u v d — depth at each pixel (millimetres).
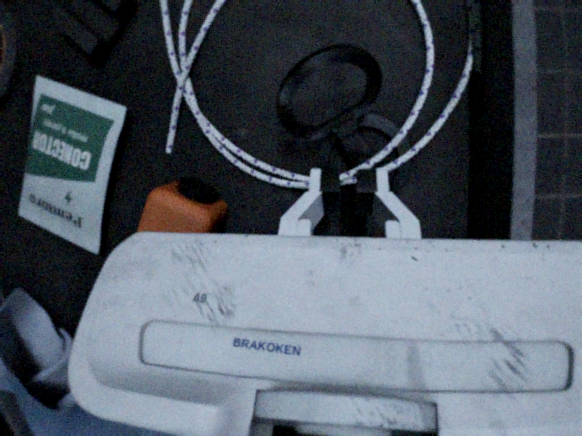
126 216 234
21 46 215
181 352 108
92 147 208
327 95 194
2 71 216
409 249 119
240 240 131
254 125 205
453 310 104
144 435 279
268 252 125
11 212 252
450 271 112
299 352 104
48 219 234
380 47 184
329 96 194
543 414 81
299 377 100
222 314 113
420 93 183
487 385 91
